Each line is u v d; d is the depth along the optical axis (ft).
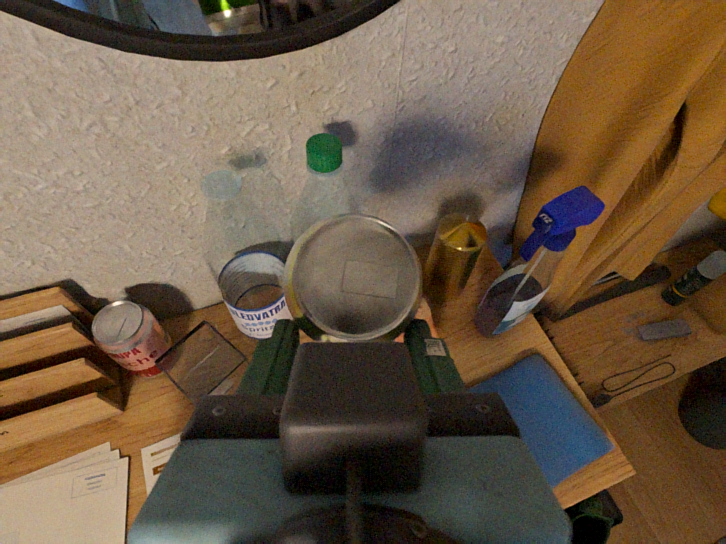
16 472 1.539
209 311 1.955
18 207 1.211
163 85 1.081
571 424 1.666
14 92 0.971
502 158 1.876
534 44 1.414
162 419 1.672
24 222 1.259
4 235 1.270
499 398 0.413
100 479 1.530
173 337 1.872
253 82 1.164
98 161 1.186
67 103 1.032
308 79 1.218
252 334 1.711
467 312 2.019
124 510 1.479
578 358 3.363
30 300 1.429
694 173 1.588
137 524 0.271
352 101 1.337
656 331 3.483
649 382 3.266
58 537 1.424
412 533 0.248
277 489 0.298
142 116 1.127
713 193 1.793
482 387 1.779
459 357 1.886
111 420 1.659
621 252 2.194
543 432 1.680
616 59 1.563
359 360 0.344
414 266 0.584
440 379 0.498
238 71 1.124
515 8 1.274
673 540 3.941
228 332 1.900
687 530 3.994
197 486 0.299
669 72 1.477
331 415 0.276
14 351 1.450
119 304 1.548
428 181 1.818
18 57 0.919
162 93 1.097
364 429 0.274
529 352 1.916
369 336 0.564
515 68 1.470
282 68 1.162
